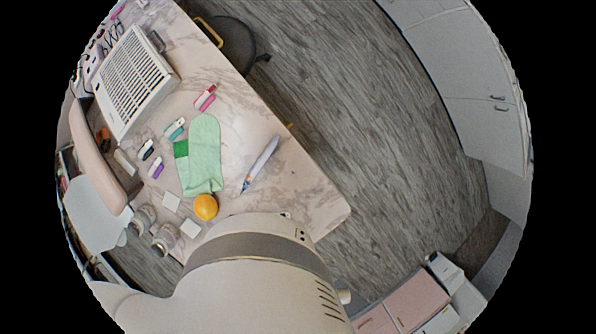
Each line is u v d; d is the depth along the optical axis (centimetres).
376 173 143.7
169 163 53.4
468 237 177.1
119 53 39.7
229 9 109.7
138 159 51.9
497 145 91.7
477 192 164.5
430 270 169.9
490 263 195.1
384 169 143.8
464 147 135.4
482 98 85.4
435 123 141.7
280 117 129.0
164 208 55.8
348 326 5.5
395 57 128.1
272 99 126.3
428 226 161.2
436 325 100.1
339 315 5.9
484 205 171.7
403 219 155.2
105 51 41.3
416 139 142.3
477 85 83.3
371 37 123.6
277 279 6.6
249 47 71.2
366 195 146.2
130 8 38.7
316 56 123.4
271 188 58.1
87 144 36.1
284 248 8.7
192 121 51.8
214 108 52.1
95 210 70.2
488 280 171.0
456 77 98.1
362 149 138.9
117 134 42.6
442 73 108.7
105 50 41.2
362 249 156.0
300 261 8.2
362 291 167.6
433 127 142.2
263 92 124.8
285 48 120.3
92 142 37.6
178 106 50.7
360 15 119.3
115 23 38.7
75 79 35.6
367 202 147.5
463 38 68.2
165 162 53.2
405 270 169.4
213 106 51.9
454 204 161.3
